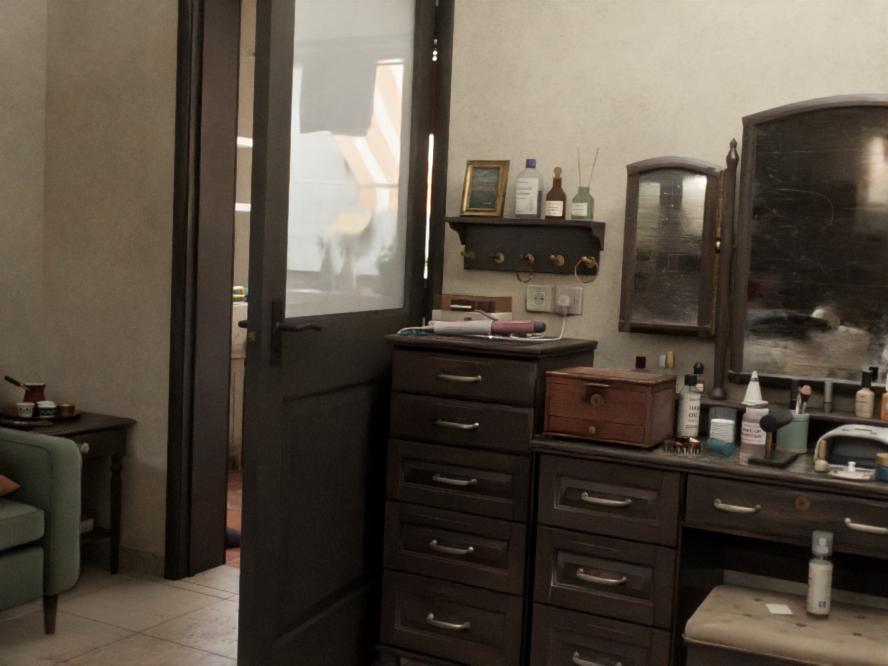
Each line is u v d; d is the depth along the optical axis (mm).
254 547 2530
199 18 3809
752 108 2880
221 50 3918
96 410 4089
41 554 3238
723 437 2726
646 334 3048
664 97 2993
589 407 2665
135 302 3969
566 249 3134
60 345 4165
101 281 4046
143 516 3999
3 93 3981
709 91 2933
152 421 3956
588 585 2680
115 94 3970
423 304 3381
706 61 2933
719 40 2914
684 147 2972
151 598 3724
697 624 2320
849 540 2373
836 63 2775
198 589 3841
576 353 2989
